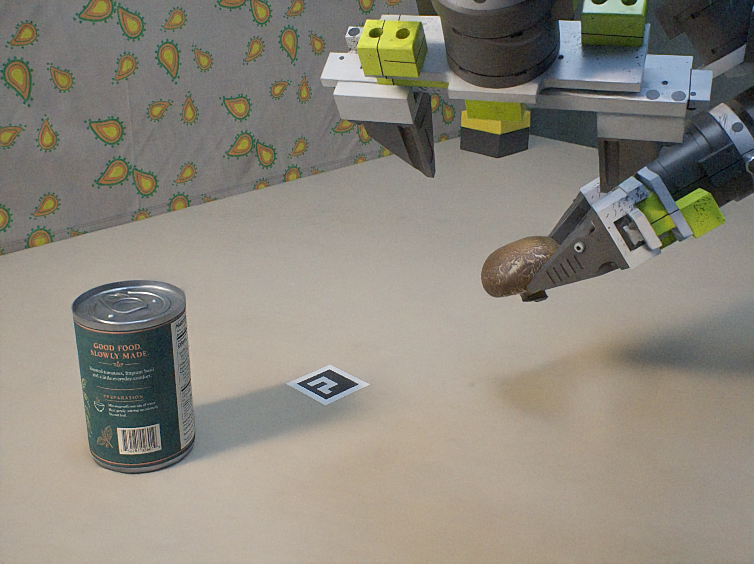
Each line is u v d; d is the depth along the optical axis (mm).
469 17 425
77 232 971
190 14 996
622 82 449
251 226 1003
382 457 597
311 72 1138
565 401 664
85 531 526
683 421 640
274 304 815
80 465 586
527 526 533
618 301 827
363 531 528
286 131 1135
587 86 457
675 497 560
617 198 558
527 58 449
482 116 479
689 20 585
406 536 524
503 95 462
